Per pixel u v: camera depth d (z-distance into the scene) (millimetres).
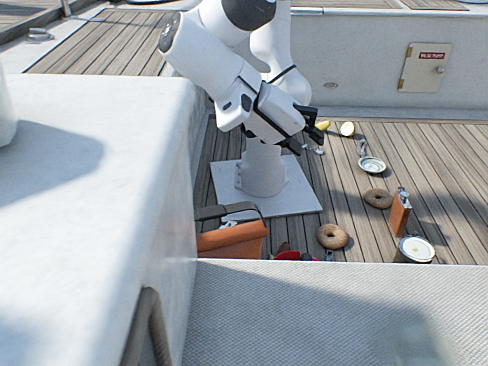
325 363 400
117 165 246
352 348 414
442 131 1668
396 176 1399
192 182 1357
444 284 484
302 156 1492
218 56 639
